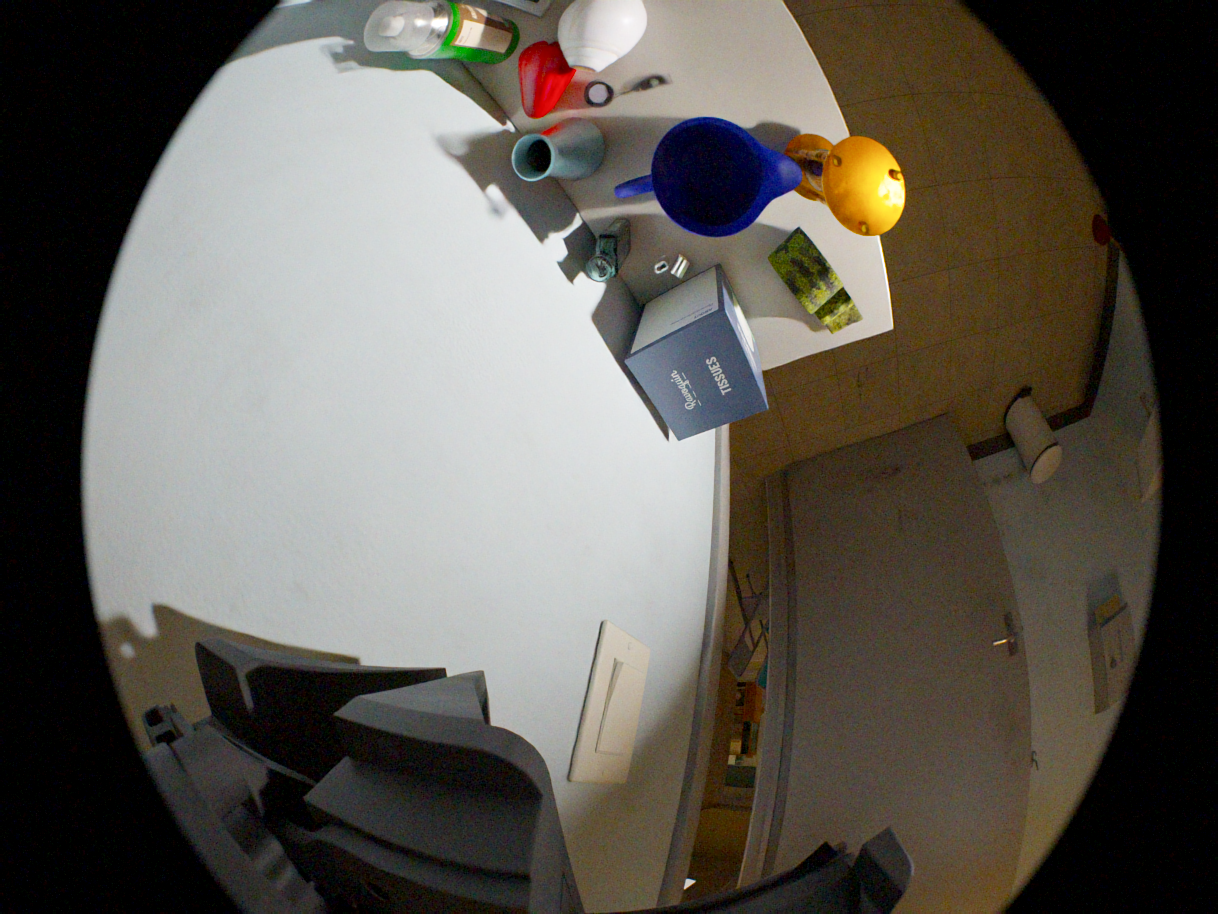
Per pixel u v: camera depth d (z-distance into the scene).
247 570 0.069
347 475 0.117
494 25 0.132
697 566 0.412
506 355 0.216
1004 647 0.511
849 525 1.231
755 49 0.155
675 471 0.408
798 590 1.241
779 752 0.929
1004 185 0.318
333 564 0.105
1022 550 0.713
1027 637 0.539
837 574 1.160
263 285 0.077
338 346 0.117
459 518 0.167
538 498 0.219
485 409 0.194
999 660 0.506
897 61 0.275
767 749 0.971
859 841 0.518
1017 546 0.743
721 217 0.275
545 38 0.174
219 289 0.055
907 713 0.685
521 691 0.172
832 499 1.351
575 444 0.261
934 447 1.081
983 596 0.664
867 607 1.003
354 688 0.054
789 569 1.362
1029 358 0.665
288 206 0.080
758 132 0.225
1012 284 0.541
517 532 0.199
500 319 0.216
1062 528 0.539
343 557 0.109
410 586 0.135
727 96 0.205
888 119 0.450
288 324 0.092
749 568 2.463
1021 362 0.708
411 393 0.153
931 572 0.874
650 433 0.372
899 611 0.902
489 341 0.205
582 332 0.299
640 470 0.338
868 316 0.330
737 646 1.668
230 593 0.059
